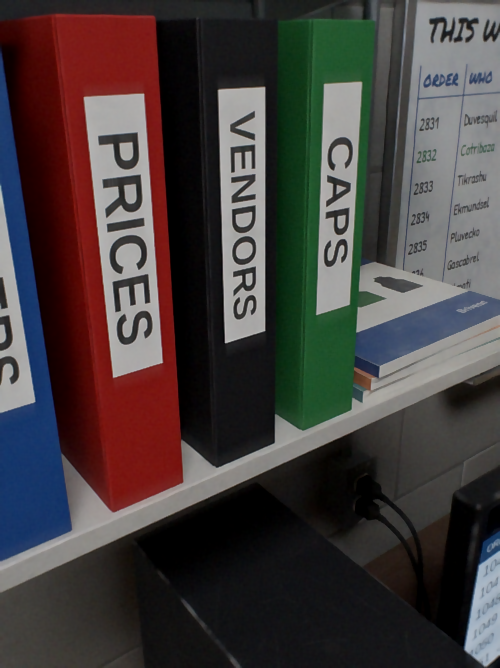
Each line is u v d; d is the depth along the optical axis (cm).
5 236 32.8
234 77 37.8
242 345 44.8
